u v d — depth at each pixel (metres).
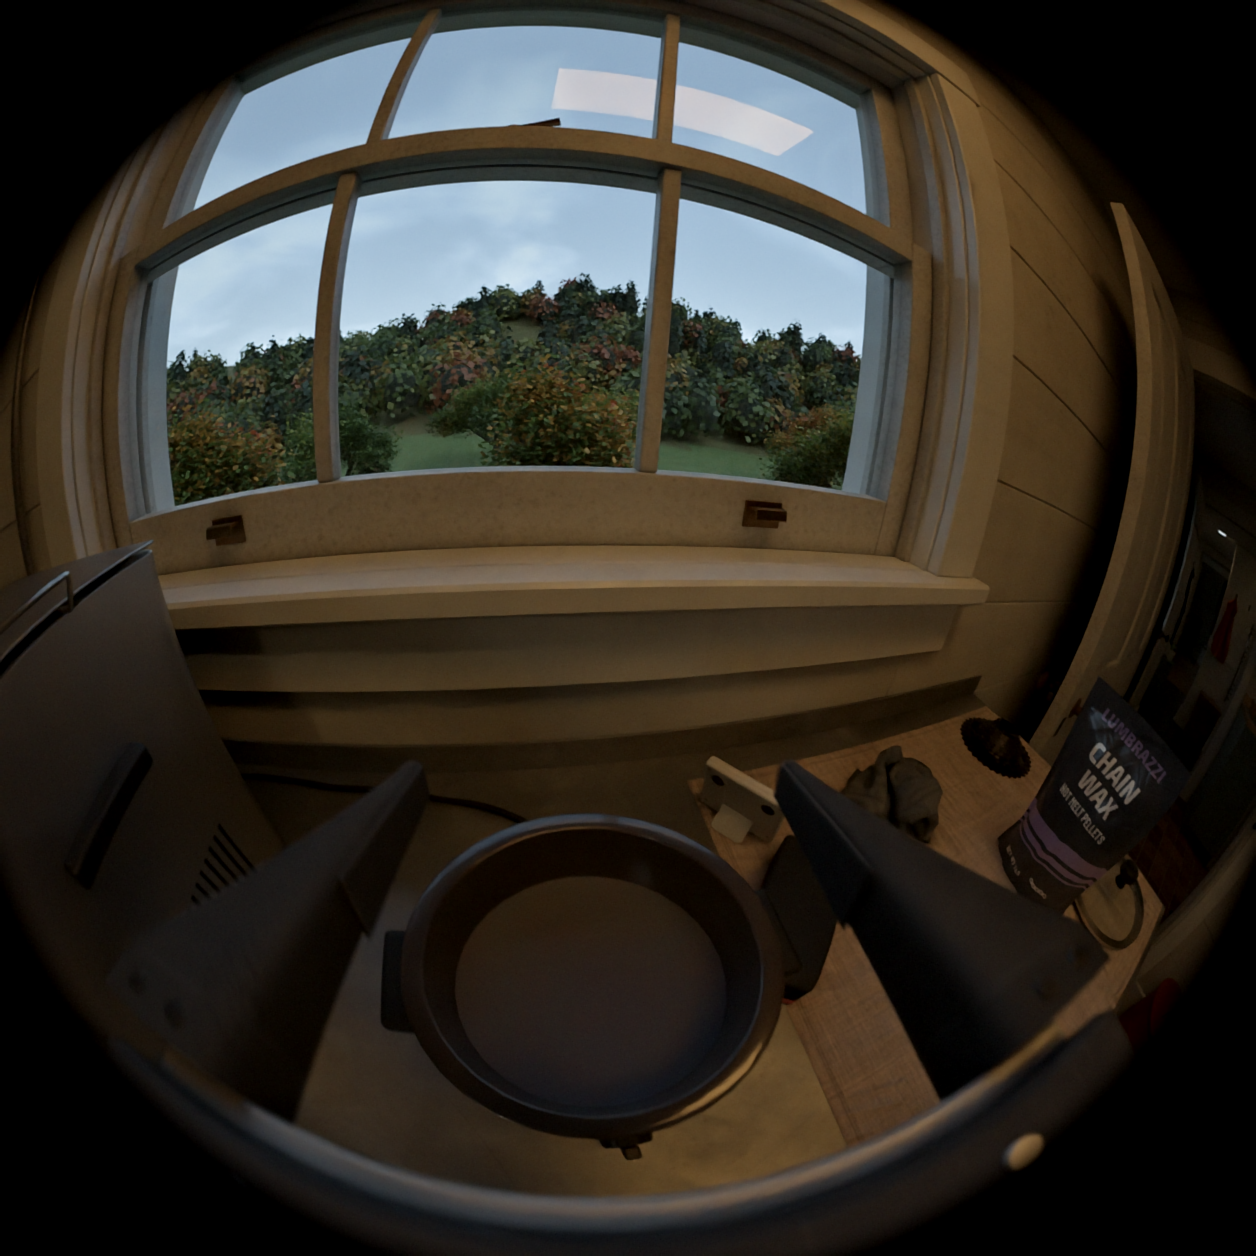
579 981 0.190
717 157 0.228
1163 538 0.386
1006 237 0.218
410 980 0.135
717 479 0.393
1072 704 0.495
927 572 0.438
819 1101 0.140
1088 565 0.584
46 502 0.130
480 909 0.215
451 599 0.296
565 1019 0.167
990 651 0.575
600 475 0.369
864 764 0.466
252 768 0.362
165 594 0.246
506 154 0.209
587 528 0.390
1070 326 0.301
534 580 0.311
